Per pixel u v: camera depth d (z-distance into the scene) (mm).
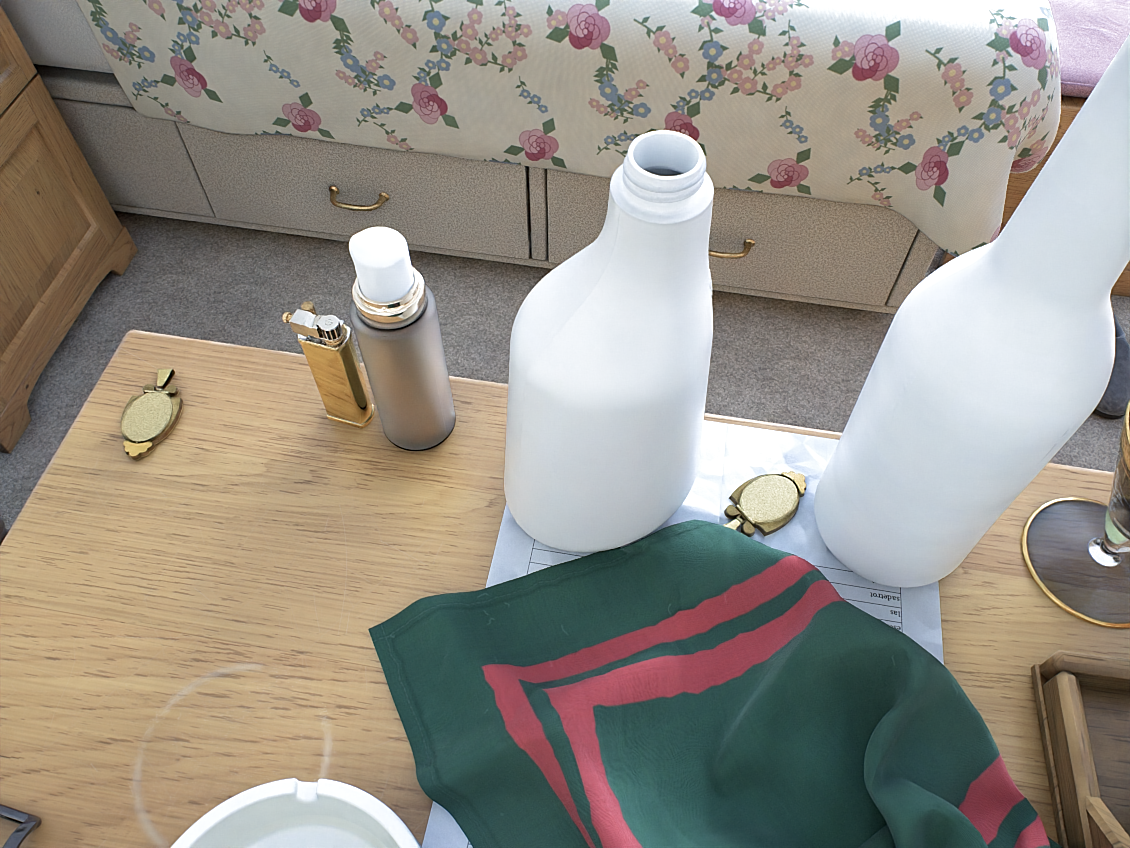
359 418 460
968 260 302
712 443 463
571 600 412
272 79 1479
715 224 1624
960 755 366
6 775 368
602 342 321
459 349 1754
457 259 1893
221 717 382
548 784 356
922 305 311
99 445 460
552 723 353
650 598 411
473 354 1748
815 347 1764
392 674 392
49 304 1654
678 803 361
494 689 375
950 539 367
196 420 469
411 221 1752
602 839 332
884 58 1276
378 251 358
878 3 1291
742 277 1721
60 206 1646
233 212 1819
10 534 431
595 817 335
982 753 367
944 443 317
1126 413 351
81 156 1681
